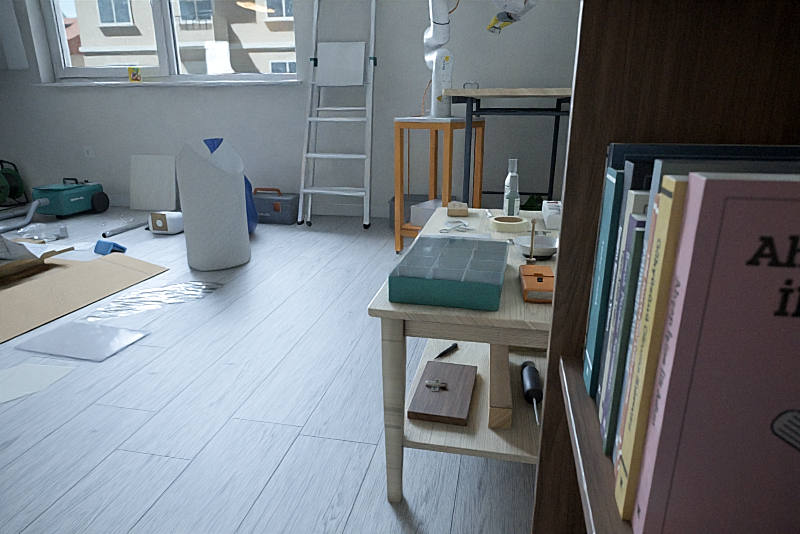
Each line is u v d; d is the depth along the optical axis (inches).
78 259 101.89
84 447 46.34
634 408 13.47
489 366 46.40
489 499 40.23
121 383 56.89
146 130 145.71
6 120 153.93
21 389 55.71
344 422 49.93
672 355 11.52
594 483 15.45
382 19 124.44
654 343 12.50
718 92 19.07
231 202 93.63
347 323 72.29
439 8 92.02
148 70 144.33
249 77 140.04
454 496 40.54
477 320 32.88
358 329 70.38
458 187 132.83
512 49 120.69
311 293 83.65
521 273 38.01
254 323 72.31
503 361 46.30
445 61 94.52
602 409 18.15
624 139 20.18
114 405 52.76
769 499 12.00
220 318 74.00
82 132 149.99
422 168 133.23
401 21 123.72
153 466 43.91
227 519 38.32
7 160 158.08
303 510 39.16
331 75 122.59
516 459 36.99
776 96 18.74
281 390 55.49
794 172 12.60
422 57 125.19
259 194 134.98
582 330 22.82
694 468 12.15
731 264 10.64
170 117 143.07
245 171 143.38
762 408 11.40
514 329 33.86
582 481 15.77
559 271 22.24
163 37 140.66
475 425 40.23
